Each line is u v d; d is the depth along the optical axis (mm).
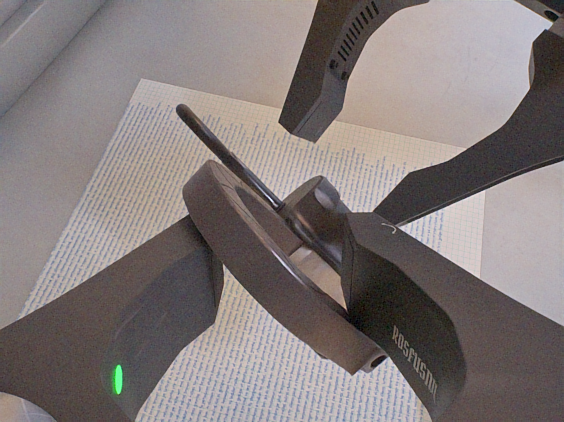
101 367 63
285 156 384
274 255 92
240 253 94
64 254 344
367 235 104
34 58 409
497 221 358
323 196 184
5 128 397
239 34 448
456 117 404
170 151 386
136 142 390
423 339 82
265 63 432
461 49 440
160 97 412
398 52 438
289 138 392
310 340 100
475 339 67
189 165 380
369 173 377
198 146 388
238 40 445
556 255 346
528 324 71
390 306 95
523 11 462
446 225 356
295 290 93
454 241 350
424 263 90
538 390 57
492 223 358
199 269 100
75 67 428
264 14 461
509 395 57
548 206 364
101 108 407
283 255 99
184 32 449
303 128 169
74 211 360
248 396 300
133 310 79
